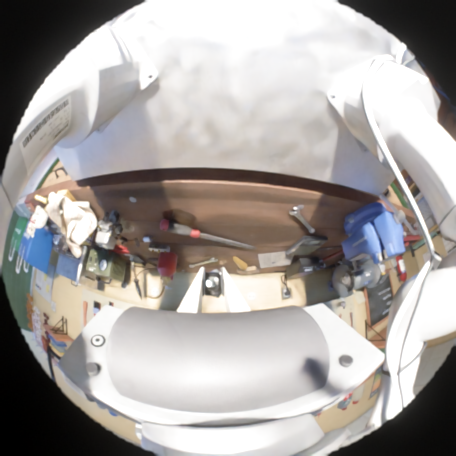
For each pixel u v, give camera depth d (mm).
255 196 286
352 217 339
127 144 158
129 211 300
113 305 582
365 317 768
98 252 506
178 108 133
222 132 170
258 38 63
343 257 731
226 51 78
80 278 405
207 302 753
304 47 65
